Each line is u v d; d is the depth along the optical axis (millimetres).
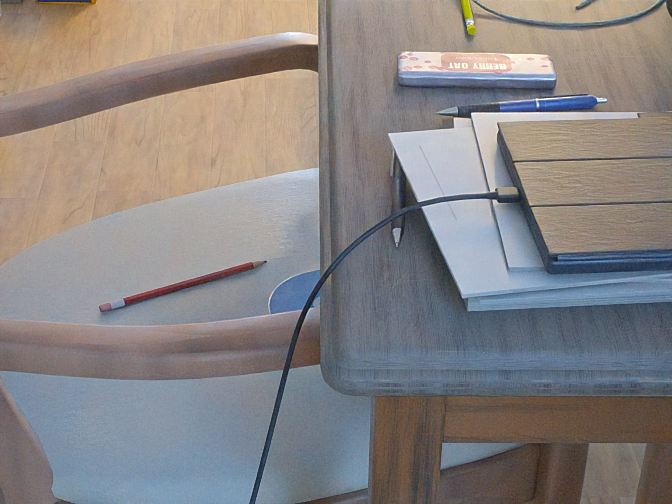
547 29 1220
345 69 1146
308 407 1185
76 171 2491
